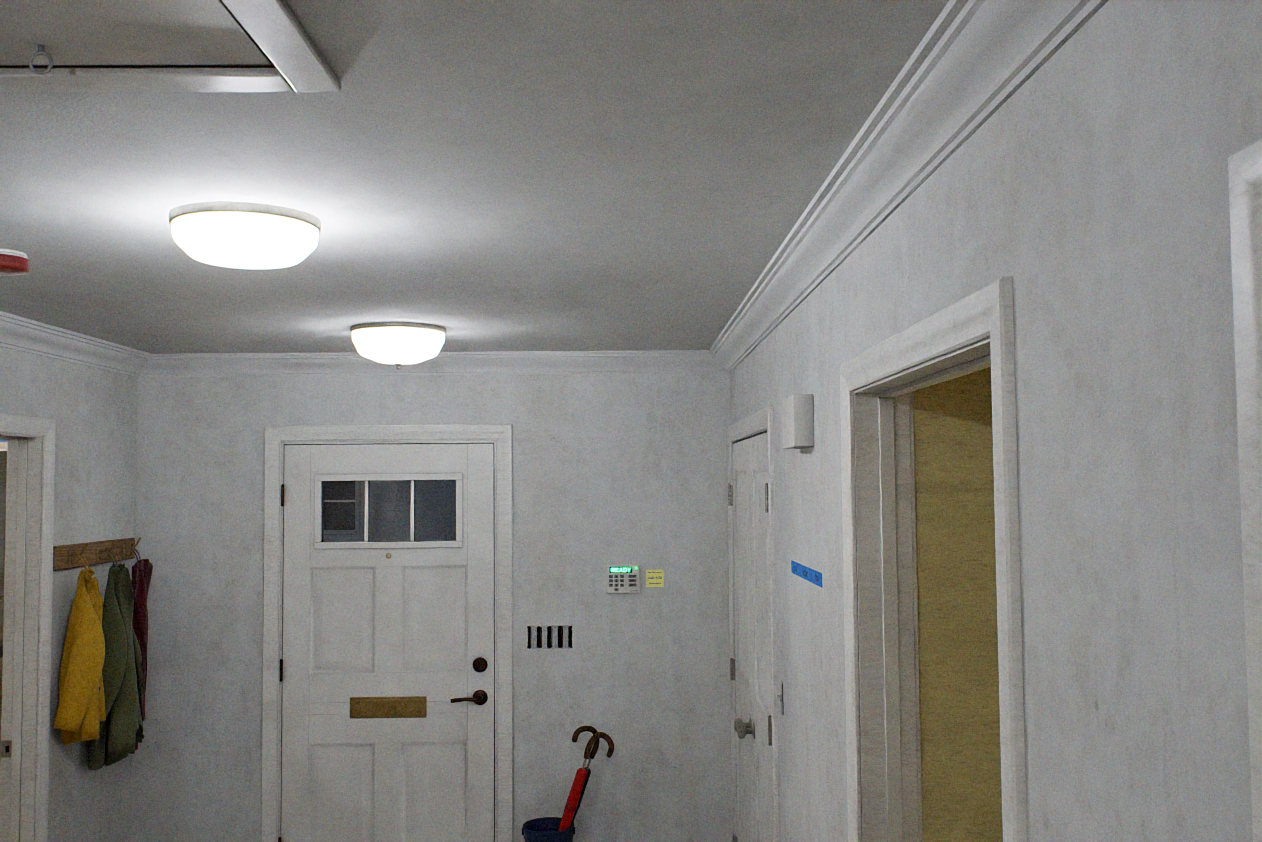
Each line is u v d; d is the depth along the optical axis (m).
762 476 4.062
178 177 2.160
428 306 3.733
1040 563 1.379
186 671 4.998
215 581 5.022
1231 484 0.949
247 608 5.018
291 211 2.405
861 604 2.430
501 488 5.055
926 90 1.614
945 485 2.462
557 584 5.047
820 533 2.866
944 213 1.769
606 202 2.379
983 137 1.580
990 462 2.467
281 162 2.066
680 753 5.016
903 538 2.439
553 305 3.734
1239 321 0.906
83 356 4.496
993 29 1.368
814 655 2.967
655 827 4.997
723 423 5.099
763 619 4.021
